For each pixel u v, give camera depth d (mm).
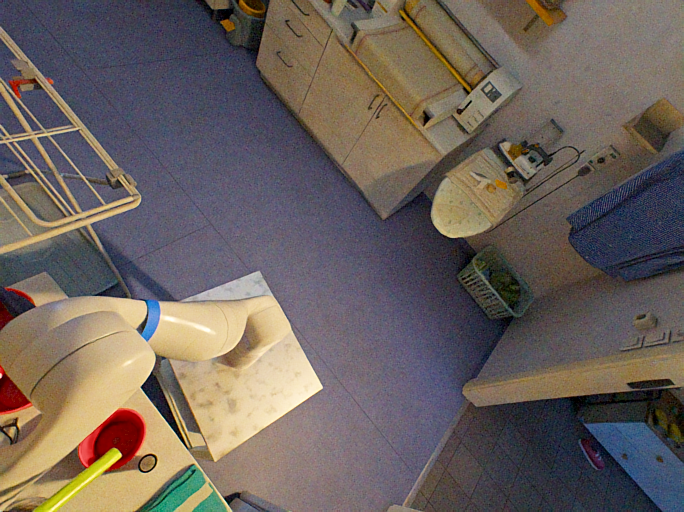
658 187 1686
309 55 2287
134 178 1984
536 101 2112
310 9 2124
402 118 2071
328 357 2010
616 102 1897
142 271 1790
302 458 1732
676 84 1745
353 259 2389
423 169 2145
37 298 838
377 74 1969
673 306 1630
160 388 1610
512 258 2702
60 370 305
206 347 504
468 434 2185
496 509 2054
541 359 1975
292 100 2579
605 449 2616
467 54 2087
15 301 482
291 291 2090
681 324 1507
